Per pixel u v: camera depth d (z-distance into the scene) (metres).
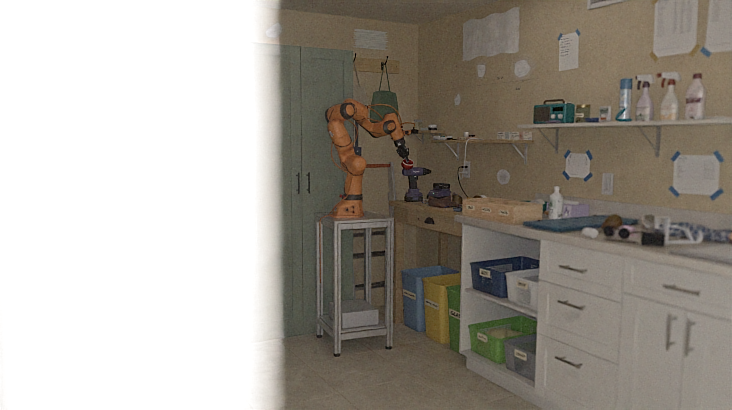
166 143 0.295
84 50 0.261
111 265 0.242
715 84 2.609
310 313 3.944
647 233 2.349
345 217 3.655
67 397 0.239
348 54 3.881
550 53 3.441
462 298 3.354
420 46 4.610
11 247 0.224
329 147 3.893
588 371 2.567
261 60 3.611
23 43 0.219
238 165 0.263
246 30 3.969
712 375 2.081
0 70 0.217
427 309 3.930
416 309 4.055
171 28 0.268
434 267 4.339
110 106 0.236
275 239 3.777
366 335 3.661
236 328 0.271
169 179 0.293
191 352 0.267
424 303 3.958
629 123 2.752
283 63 3.681
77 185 0.392
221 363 0.269
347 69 3.888
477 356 3.300
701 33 2.652
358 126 4.389
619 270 2.390
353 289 4.317
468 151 4.156
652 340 2.283
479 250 3.378
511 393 3.095
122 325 0.247
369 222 3.585
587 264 2.541
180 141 0.264
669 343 2.171
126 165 0.241
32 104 0.223
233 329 0.270
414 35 4.608
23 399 0.232
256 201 3.690
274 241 3.775
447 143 4.368
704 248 2.230
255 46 3.576
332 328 3.684
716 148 2.620
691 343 2.135
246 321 0.273
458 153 4.252
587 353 2.557
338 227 3.512
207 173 0.257
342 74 3.884
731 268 1.971
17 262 0.226
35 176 0.226
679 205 2.788
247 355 0.275
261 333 3.864
